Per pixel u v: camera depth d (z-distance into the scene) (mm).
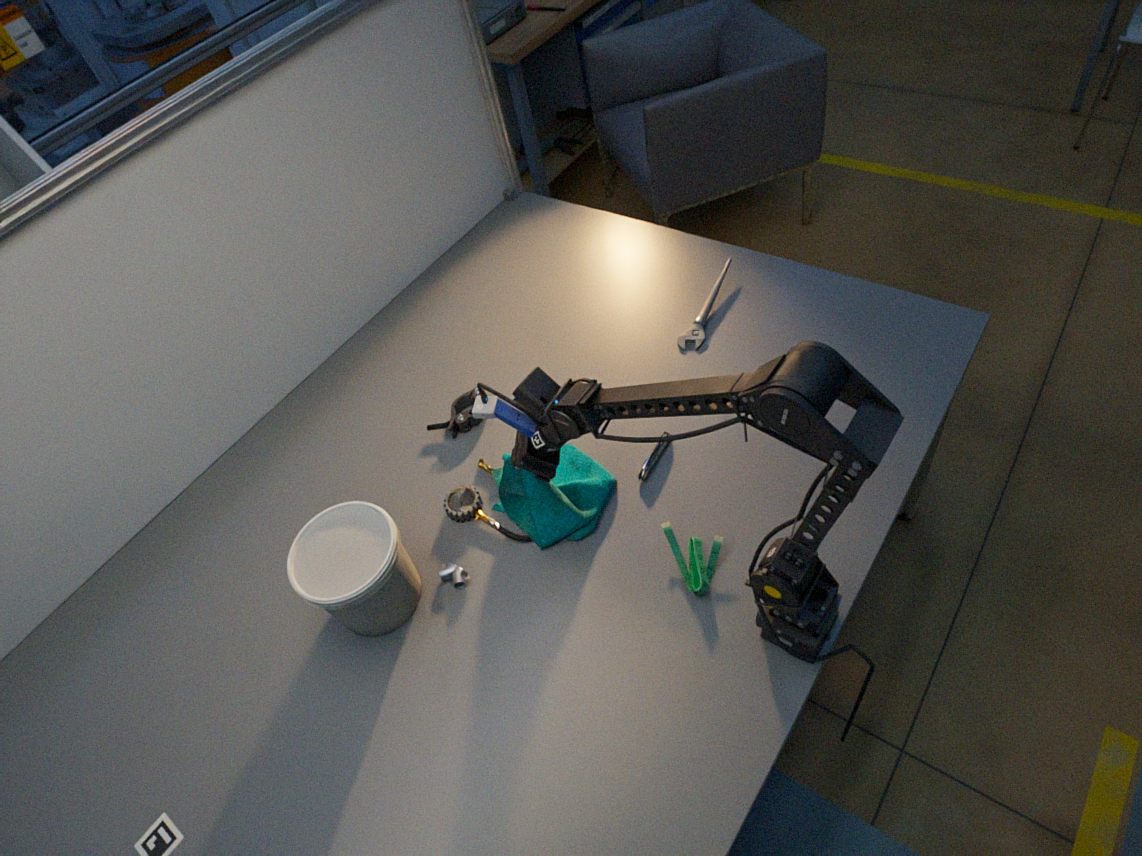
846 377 724
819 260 2790
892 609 1867
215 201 1378
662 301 1662
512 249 1899
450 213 1909
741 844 1587
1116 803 1498
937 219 2824
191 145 1302
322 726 1152
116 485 1417
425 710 1139
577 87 3006
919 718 1686
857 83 3602
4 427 1211
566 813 1006
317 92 1469
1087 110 3123
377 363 1701
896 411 722
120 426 1382
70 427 1304
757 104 2459
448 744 1098
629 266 1766
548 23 2618
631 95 2909
